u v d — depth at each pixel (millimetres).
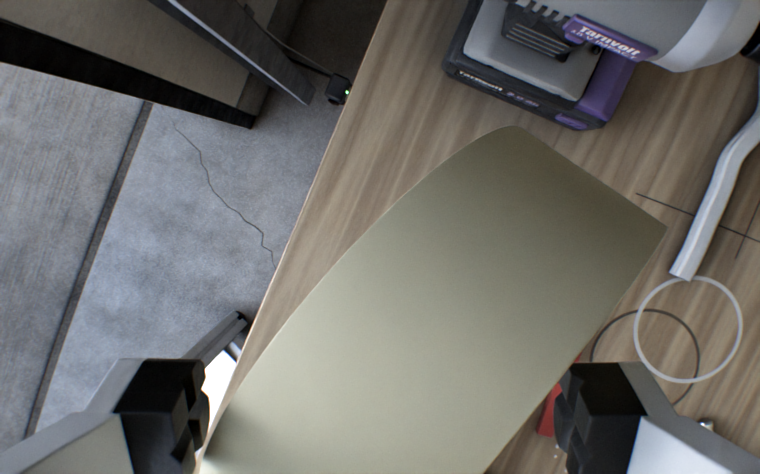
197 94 840
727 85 436
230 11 545
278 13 1049
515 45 355
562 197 110
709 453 89
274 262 1231
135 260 1227
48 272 1227
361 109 434
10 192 1209
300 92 1034
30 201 1211
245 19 595
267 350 98
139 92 666
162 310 1239
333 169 439
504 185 107
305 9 1178
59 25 476
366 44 1187
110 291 1233
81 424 92
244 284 1235
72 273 1228
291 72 900
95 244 1225
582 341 92
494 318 93
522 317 93
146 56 652
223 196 1215
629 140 439
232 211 1219
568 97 368
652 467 97
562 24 252
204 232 1223
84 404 1258
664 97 436
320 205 441
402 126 436
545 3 240
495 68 369
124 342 1245
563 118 401
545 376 90
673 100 437
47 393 1255
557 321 93
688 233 443
